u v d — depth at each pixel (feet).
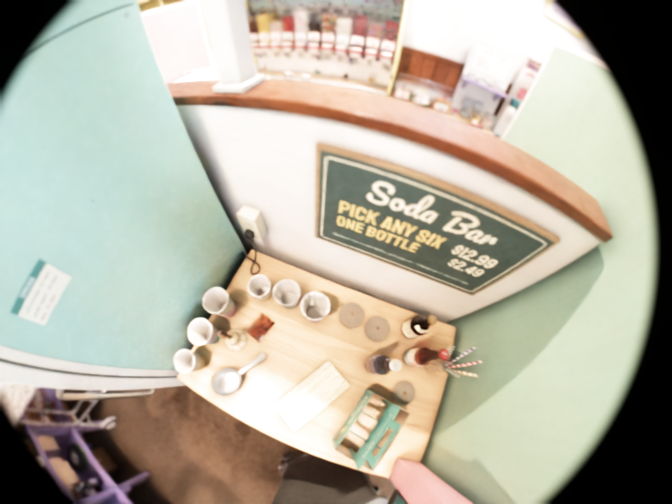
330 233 1.923
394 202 1.310
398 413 1.821
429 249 1.521
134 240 1.259
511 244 1.089
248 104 1.116
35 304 0.627
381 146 1.067
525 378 1.030
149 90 0.921
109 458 2.906
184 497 2.802
